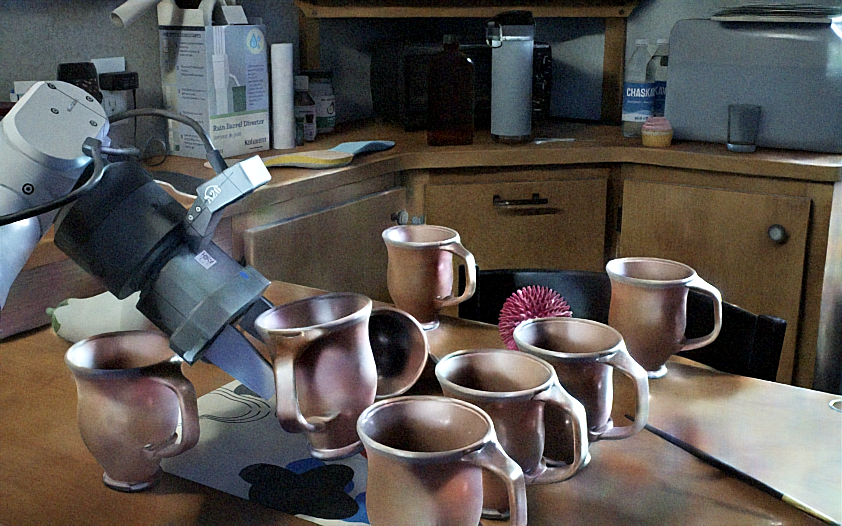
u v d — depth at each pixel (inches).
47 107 28.58
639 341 40.21
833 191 68.52
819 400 39.32
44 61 61.72
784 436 36.11
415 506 25.12
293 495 31.67
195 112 68.52
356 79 89.99
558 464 33.19
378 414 27.21
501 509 30.22
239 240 58.82
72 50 63.38
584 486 32.37
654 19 86.76
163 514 30.53
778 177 70.32
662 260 42.34
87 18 64.01
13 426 36.67
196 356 28.54
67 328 44.15
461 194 73.50
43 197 27.07
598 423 32.48
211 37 66.89
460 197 73.54
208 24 67.55
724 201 72.01
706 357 46.08
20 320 46.57
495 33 74.36
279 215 61.68
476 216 74.19
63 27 62.55
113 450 30.73
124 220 28.87
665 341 40.14
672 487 32.34
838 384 83.83
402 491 25.14
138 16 63.33
